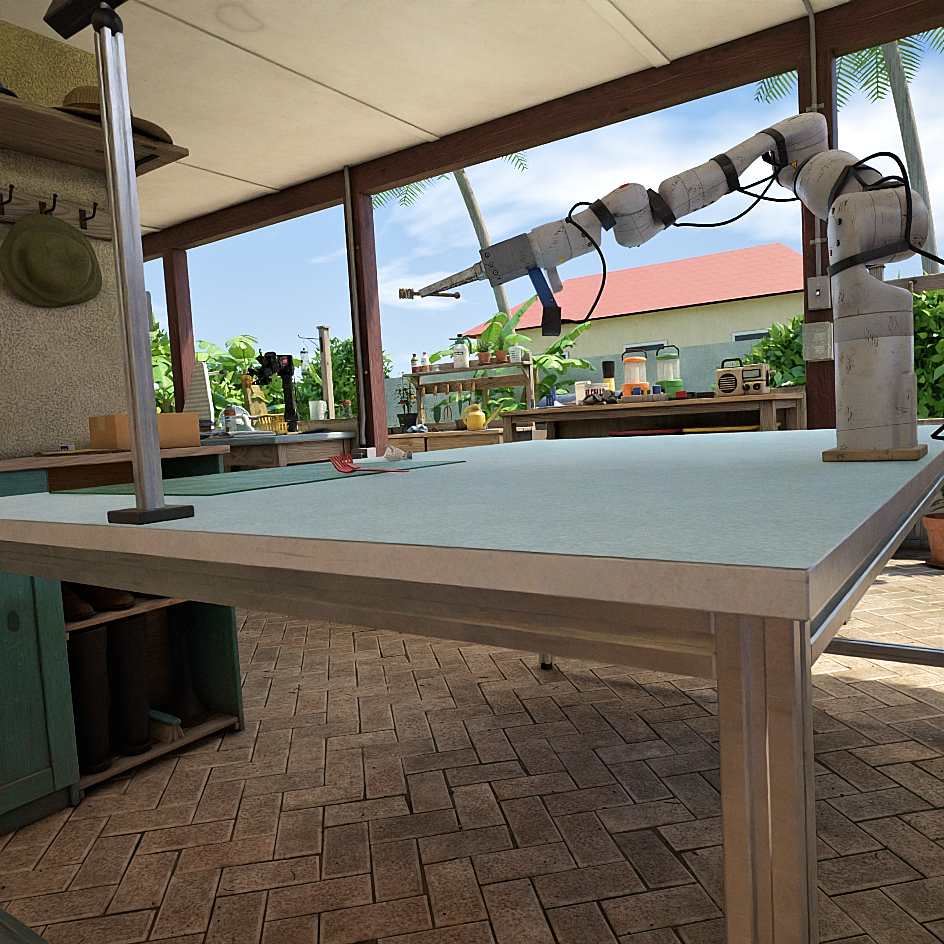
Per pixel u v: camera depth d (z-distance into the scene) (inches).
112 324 90.54
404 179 159.26
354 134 148.51
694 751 77.37
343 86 127.39
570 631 18.24
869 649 80.48
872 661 100.52
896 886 53.96
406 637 124.52
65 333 86.04
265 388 560.49
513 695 95.72
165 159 86.58
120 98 28.82
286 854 62.73
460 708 92.33
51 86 84.94
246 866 61.24
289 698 99.28
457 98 134.75
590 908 53.56
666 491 29.35
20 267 79.57
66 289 82.50
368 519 26.02
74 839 66.98
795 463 39.10
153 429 29.70
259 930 53.50
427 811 68.61
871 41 109.82
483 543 19.52
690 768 73.47
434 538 20.86
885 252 36.73
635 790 69.82
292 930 53.07
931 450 42.56
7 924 41.72
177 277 206.71
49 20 29.87
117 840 66.43
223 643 89.43
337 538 21.94
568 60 122.80
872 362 37.37
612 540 18.82
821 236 114.15
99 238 89.42
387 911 54.52
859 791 67.51
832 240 38.68
